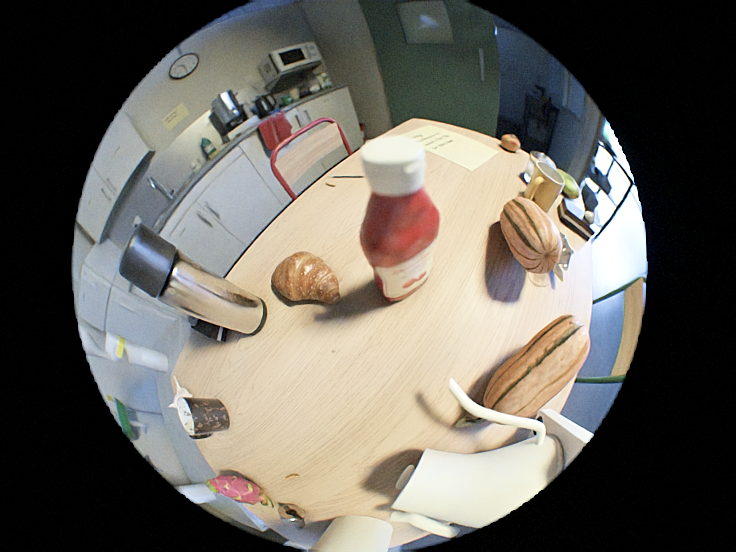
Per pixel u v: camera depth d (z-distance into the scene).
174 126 0.561
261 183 1.193
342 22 0.486
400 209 0.113
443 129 0.477
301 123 1.080
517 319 0.190
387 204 0.114
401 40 0.565
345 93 1.159
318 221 0.372
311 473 0.142
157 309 0.803
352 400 0.202
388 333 0.237
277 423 0.197
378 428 0.174
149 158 0.519
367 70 1.064
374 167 0.090
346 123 1.411
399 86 1.073
